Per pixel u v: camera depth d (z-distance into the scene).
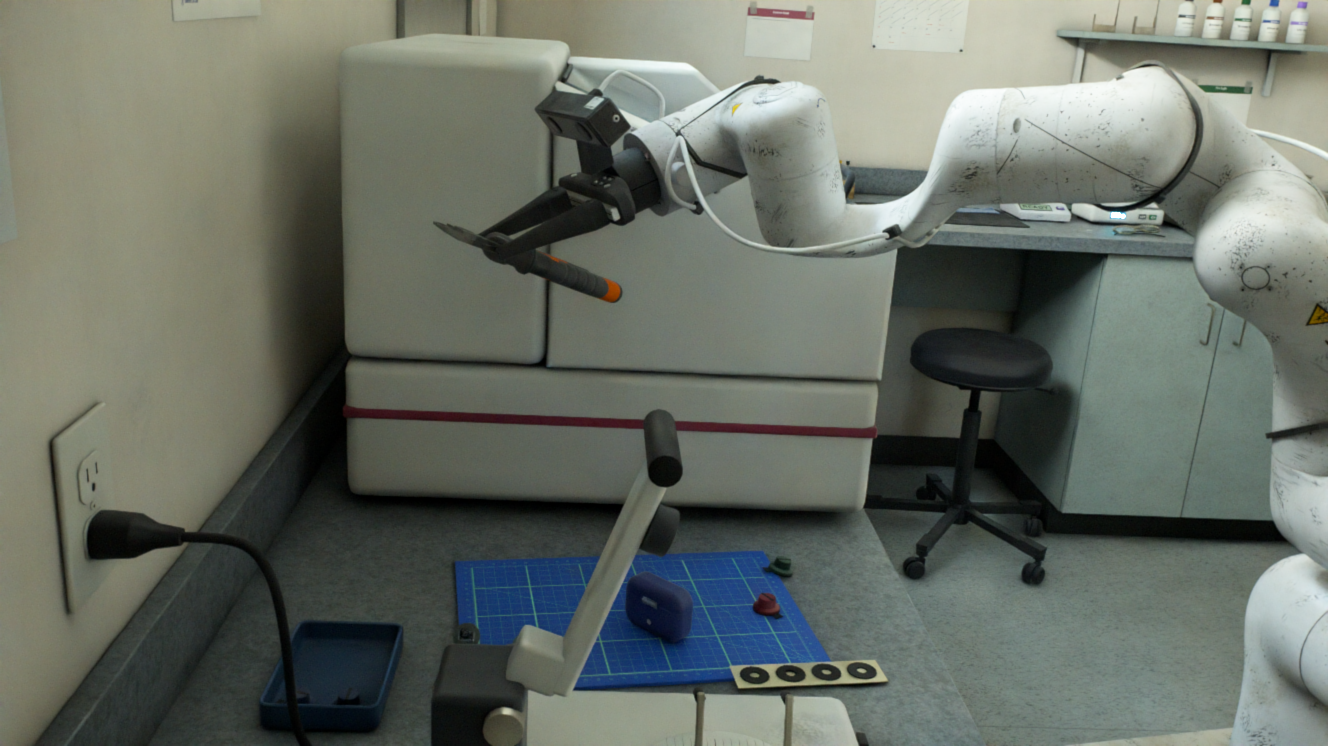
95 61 0.718
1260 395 3.220
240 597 1.004
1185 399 3.214
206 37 0.917
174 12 0.844
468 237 0.891
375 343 1.135
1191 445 3.257
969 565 3.181
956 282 3.678
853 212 0.958
